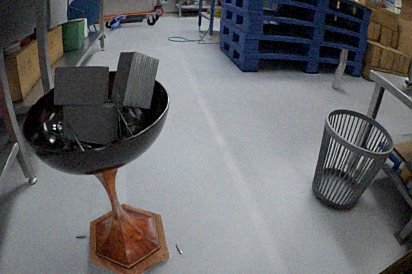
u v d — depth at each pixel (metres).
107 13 4.024
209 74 1.690
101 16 1.956
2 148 0.618
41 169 0.844
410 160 0.798
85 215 0.705
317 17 1.614
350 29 1.847
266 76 1.735
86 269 0.553
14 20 1.232
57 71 0.366
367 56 1.926
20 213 0.650
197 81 1.578
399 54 1.899
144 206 0.761
